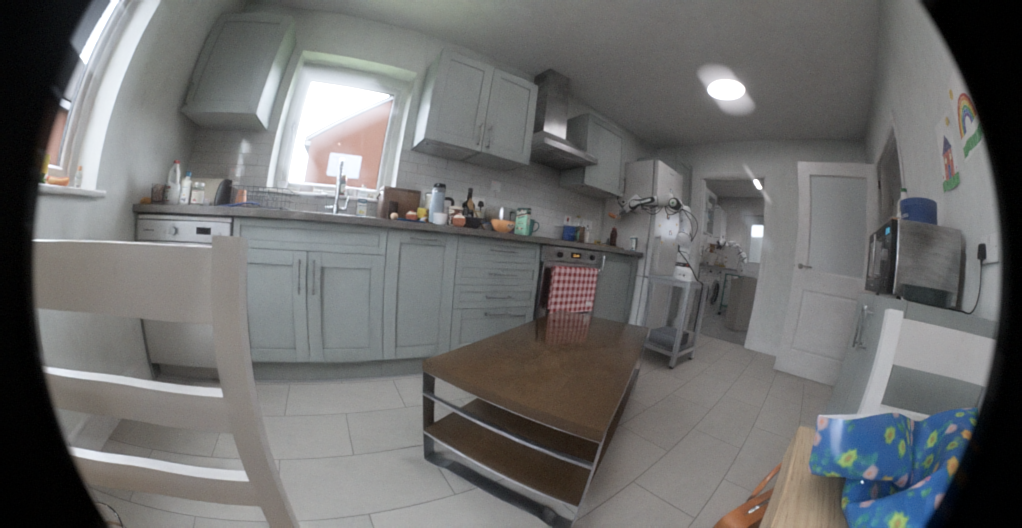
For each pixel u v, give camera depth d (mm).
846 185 1389
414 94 1838
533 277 1950
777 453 871
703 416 1333
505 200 2409
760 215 4629
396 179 1880
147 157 563
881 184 1082
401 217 1702
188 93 719
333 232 1229
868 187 1190
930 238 272
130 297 107
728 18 1059
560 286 1955
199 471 130
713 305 4406
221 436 627
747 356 2343
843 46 679
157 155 645
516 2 1401
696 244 3244
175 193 725
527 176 2500
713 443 1068
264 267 1045
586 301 2133
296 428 880
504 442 908
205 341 852
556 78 2257
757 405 1374
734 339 2977
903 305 281
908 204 374
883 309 410
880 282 508
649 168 2599
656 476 896
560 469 783
